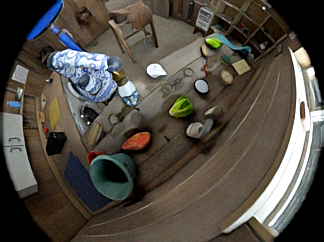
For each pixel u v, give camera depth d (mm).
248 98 468
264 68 483
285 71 173
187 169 440
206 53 569
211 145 457
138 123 600
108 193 403
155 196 401
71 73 344
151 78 613
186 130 578
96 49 1632
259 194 73
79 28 1006
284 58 187
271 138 156
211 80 602
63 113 626
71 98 883
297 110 70
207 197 204
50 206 228
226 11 668
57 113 618
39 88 693
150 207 331
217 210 143
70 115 625
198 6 937
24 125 314
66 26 657
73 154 603
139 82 613
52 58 162
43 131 617
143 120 600
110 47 1614
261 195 69
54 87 652
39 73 688
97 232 251
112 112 608
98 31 1520
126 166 398
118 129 602
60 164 603
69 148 607
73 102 862
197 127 428
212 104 594
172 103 600
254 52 949
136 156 590
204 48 571
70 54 197
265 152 151
